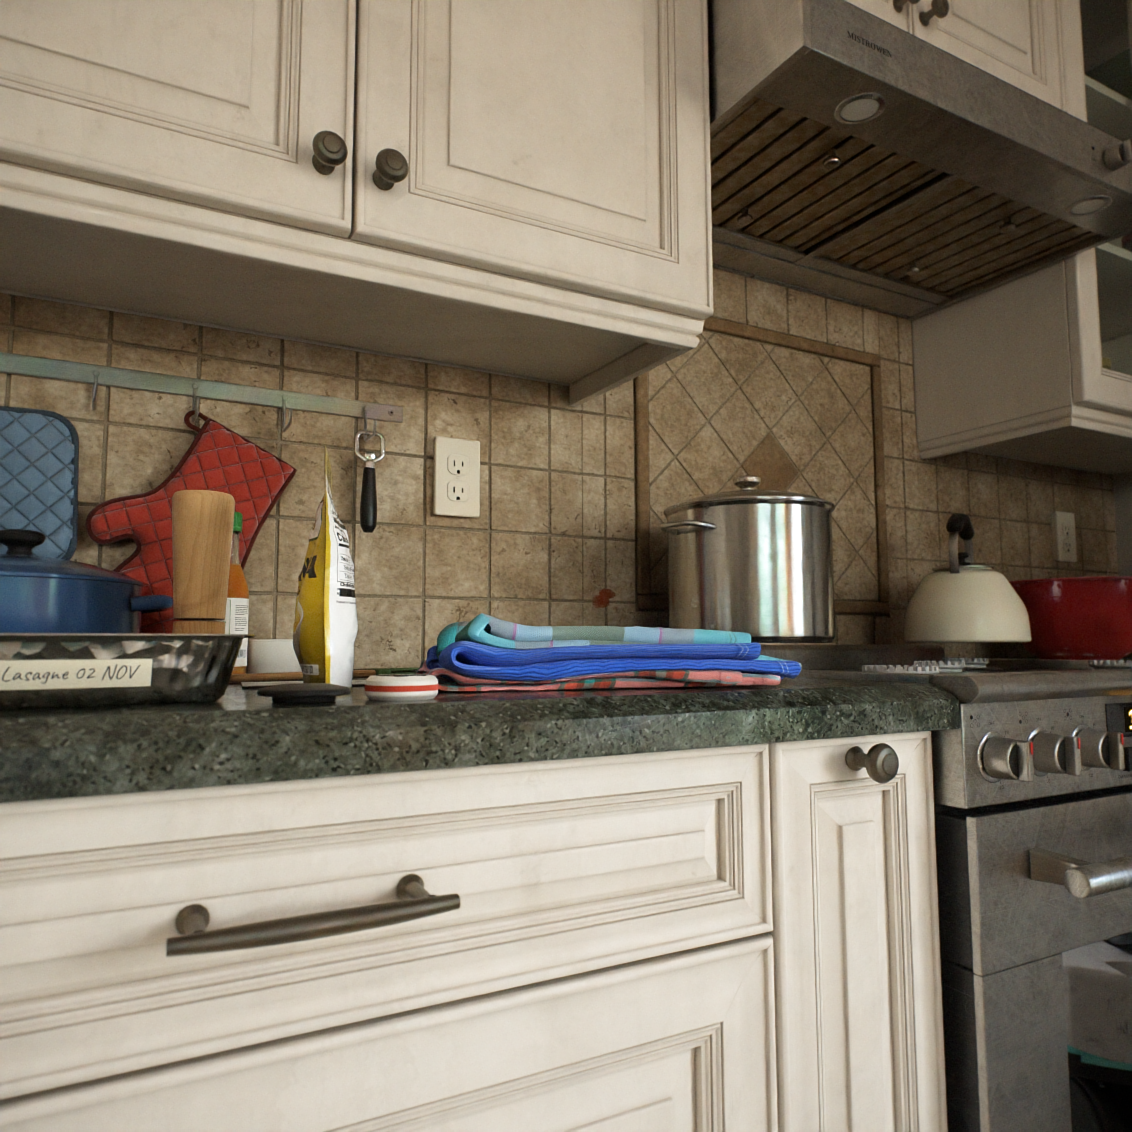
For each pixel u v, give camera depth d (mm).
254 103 816
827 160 1172
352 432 1177
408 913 489
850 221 1376
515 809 579
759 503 1123
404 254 895
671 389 1453
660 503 1422
